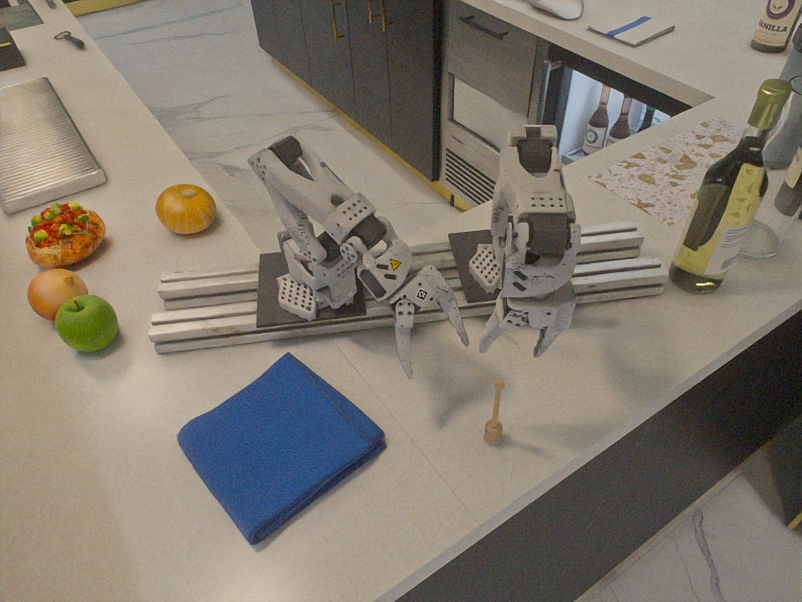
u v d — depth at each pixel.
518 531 0.745
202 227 0.990
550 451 0.704
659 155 1.129
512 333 0.834
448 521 0.649
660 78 1.370
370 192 2.623
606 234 0.924
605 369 0.785
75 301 0.793
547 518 0.787
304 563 0.623
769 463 1.668
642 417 0.758
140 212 1.057
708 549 1.510
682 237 0.848
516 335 0.831
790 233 0.963
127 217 1.048
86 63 1.495
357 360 0.809
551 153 0.623
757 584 1.449
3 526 0.662
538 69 1.744
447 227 1.001
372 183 2.670
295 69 3.177
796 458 1.676
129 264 0.961
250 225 2.486
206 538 0.645
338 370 0.798
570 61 1.617
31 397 0.783
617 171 1.097
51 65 1.493
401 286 0.666
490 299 0.819
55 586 0.615
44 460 0.717
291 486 0.659
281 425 0.717
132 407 0.767
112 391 0.785
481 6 1.760
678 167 1.100
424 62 2.164
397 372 0.792
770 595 1.431
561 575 1.075
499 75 1.894
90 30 3.999
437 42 2.083
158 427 0.744
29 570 0.627
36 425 0.752
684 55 1.422
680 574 1.470
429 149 2.387
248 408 0.735
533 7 1.661
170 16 4.132
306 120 3.080
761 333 0.851
